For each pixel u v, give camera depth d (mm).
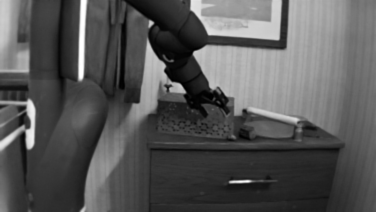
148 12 739
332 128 1541
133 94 1272
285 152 1115
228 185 1119
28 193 652
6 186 904
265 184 1133
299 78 1472
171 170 1088
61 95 641
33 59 608
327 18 1427
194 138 1114
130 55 1234
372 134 1263
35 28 594
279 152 1112
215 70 1429
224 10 1368
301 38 1435
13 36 1313
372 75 1276
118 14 1189
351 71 1446
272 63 1446
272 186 1137
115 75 1329
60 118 643
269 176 1117
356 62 1402
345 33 1449
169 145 1057
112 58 1224
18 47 1325
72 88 684
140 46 1228
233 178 1095
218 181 1112
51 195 634
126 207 1523
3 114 910
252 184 1127
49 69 613
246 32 1396
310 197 1165
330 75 1484
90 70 1247
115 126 1438
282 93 1479
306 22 1422
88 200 1499
